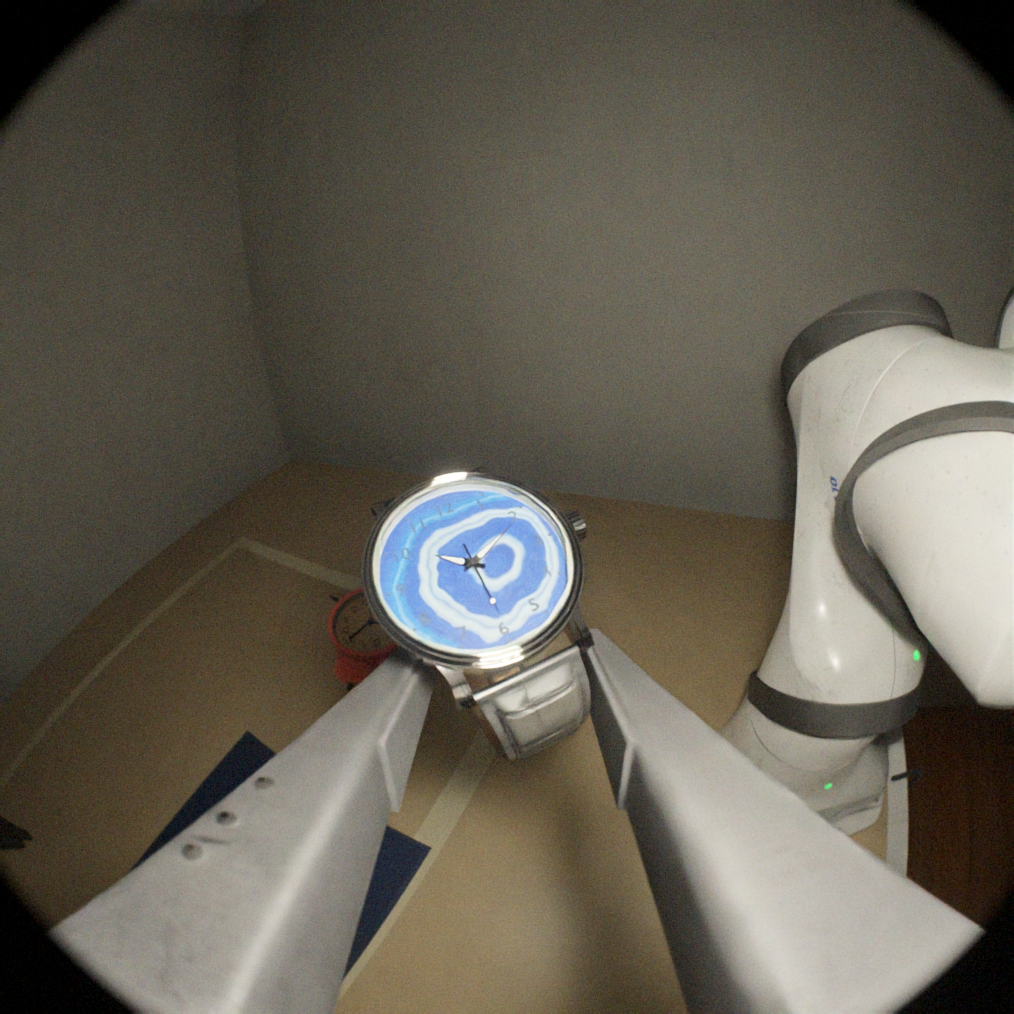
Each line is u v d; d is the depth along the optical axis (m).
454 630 0.070
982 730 0.609
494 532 0.082
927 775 0.621
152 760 0.313
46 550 0.562
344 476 0.954
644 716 0.054
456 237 0.788
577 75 0.505
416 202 0.770
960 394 0.077
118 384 0.732
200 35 0.387
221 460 1.111
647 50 0.424
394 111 0.650
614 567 0.599
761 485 0.803
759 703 0.216
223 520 0.831
